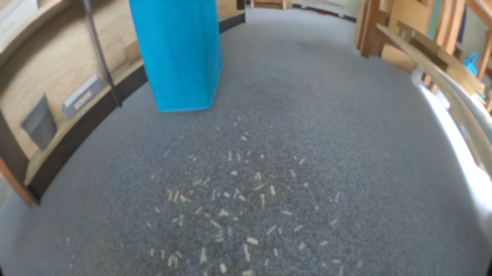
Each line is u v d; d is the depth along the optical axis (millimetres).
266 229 248
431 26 876
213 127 431
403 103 462
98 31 456
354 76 613
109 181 308
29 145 191
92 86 417
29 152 191
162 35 367
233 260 216
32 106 200
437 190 185
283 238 234
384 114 422
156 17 337
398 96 500
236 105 493
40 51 200
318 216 250
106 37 505
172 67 428
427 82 597
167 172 335
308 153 350
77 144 388
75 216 219
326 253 204
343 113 438
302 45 886
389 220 203
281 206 274
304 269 194
